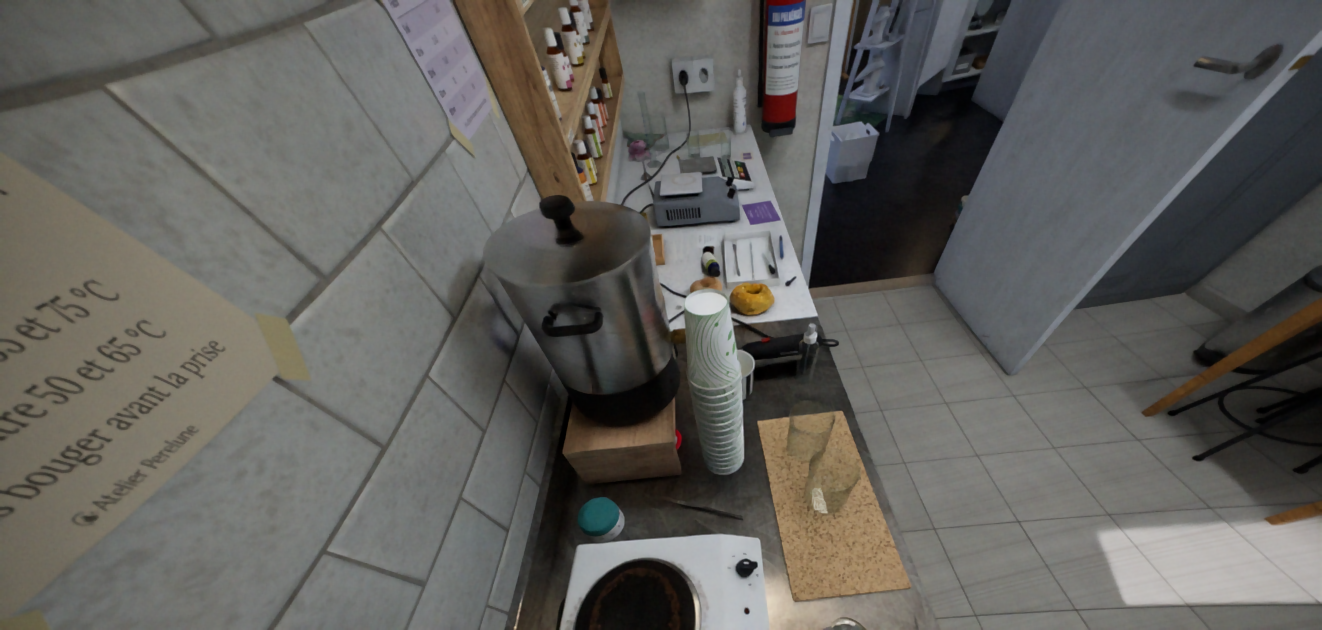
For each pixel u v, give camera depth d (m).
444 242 0.475
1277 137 1.701
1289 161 1.781
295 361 0.301
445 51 0.547
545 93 0.658
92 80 0.250
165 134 0.268
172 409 0.244
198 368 0.255
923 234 2.861
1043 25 3.481
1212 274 2.169
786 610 0.550
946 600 1.387
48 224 0.223
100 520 0.219
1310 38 1.122
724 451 0.630
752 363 0.767
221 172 0.286
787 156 1.860
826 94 1.697
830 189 3.391
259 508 0.273
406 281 0.411
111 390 0.227
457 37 0.581
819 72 1.653
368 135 0.400
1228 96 1.235
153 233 0.252
